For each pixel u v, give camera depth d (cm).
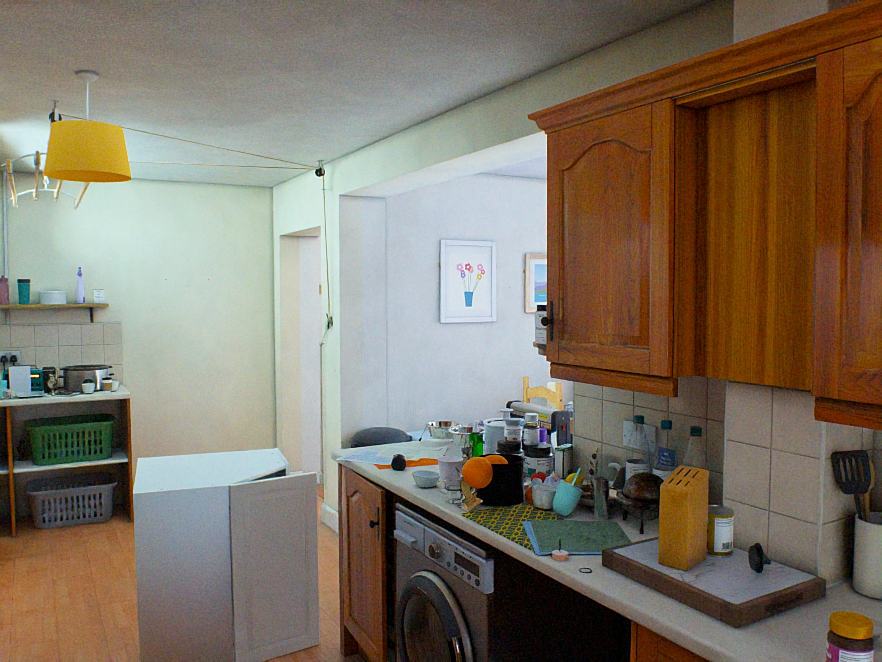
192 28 232.1
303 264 590.8
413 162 377.2
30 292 508.1
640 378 197.5
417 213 501.1
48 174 279.2
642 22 228.4
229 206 575.1
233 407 583.5
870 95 139.2
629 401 244.7
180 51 254.5
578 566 181.7
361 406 482.2
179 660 295.6
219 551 299.7
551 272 227.1
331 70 279.2
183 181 556.2
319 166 473.8
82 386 489.1
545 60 267.6
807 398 165.6
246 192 581.2
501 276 537.7
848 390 144.5
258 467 332.2
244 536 305.0
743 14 178.0
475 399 531.0
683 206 187.0
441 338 514.7
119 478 542.7
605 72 251.2
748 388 179.6
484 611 212.1
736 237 178.9
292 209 549.5
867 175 139.9
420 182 416.2
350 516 303.2
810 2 162.2
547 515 222.6
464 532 228.0
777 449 172.9
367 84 298.7
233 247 578.1
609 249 204.5
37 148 421.0
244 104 328.9
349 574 308.3
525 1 212.3
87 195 523.7
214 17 223.0
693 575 164.0
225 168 499.6
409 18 225.8
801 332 164.1
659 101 186.3
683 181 186.7
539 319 234.9
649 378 194.6
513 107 299.2
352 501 301.5
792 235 165.4
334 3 213.4
